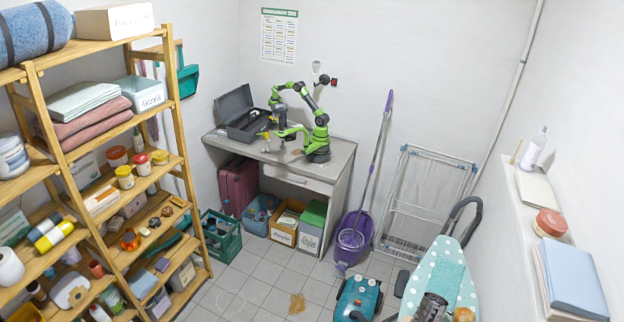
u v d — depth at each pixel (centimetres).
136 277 149.6
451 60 165.8
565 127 89.3
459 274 125.3
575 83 85.8
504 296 100.3
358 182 241.2
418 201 226.7
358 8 172.7
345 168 209.2
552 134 99.1
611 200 55.7
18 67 71.8
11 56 63.6
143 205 159.1
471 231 167.3
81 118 90.1
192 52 176.7
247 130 212.3
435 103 183.8
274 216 246.1
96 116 95.0
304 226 223.2
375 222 255.2
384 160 221.2
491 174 168.3
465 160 191.1
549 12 115.9
